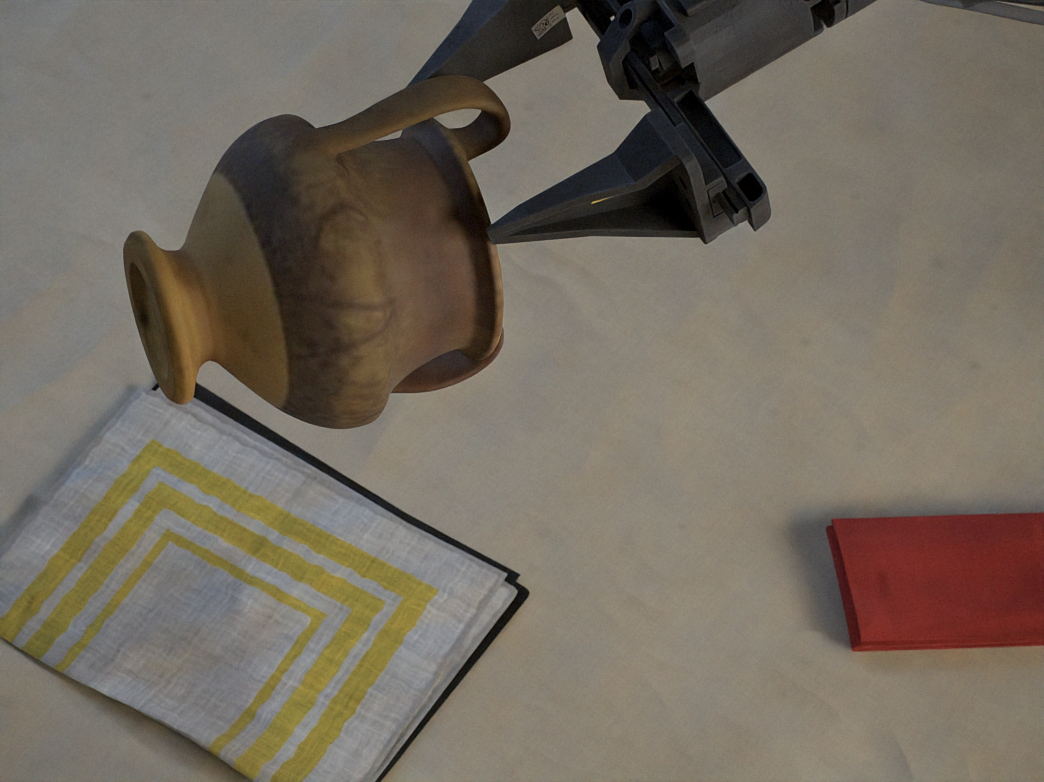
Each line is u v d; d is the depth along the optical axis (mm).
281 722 938
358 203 720
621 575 993
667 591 988
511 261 1109
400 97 737
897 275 1107
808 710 951
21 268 1102
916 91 1189
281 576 985
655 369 1067
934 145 1164
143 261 727
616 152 720
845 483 1026
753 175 716
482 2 765
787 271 1108
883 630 964
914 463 1034
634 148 712
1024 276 1107
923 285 1103
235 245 725
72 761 931
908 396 1059
